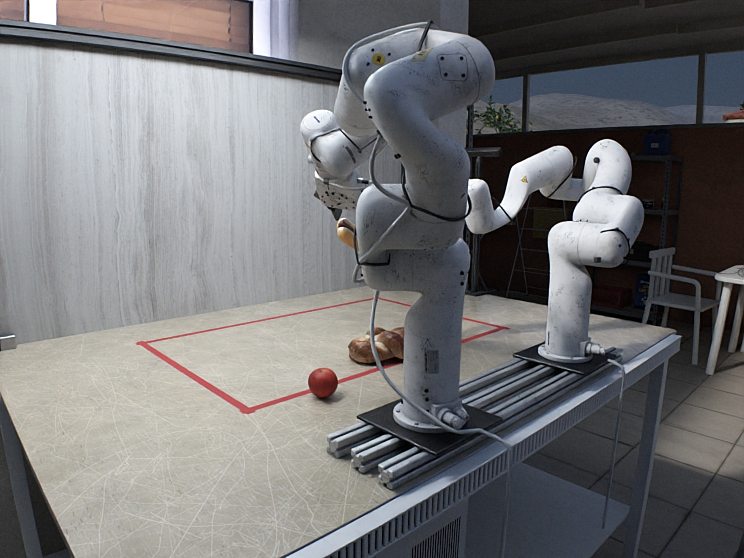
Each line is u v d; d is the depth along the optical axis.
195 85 1.614
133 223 1.545
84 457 0.800
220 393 1.076
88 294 1.480
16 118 1.288
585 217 1.192
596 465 2.414
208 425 0.930
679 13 3.805
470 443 0.856
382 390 1.104
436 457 0.805
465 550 1.515
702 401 3.110
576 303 1.153
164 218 1.609
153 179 1.568
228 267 1.784
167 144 1.582
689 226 4.865
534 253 6.178
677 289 5.014
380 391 1.099
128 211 1.529
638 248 4.927
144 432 0.895
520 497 1.785
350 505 0.699
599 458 2.477
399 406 0.914
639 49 4.952
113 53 1.432
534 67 5.978
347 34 2.074
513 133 6.172
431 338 0.822
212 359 1.286
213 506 0.689
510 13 4.079
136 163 1.526
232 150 1.735
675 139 4.861
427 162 0.622
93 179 1.448
